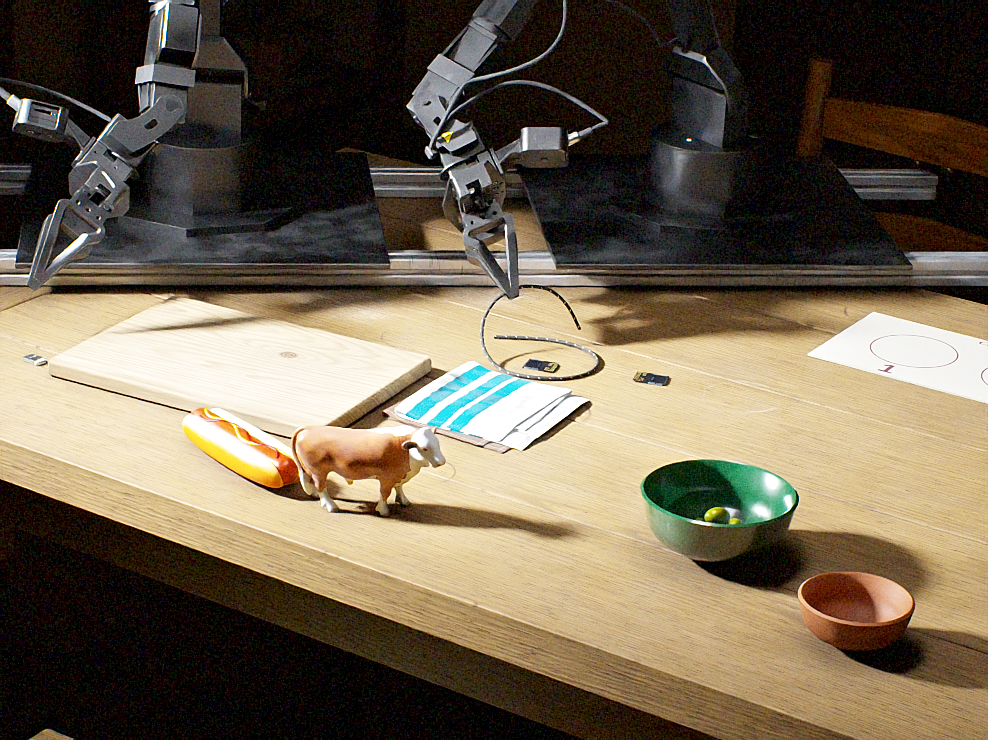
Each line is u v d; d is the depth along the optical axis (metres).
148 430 2.252
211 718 3.272
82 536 2.311
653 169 2.751
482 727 3.281
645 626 1.948
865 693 1.866
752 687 1.867
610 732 2.029
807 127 3.013
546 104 5.282
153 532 2.149
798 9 4.358
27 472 2.215
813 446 2.284
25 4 4.883
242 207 2.679
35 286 2.425
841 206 2.816
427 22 5.390
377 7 5.452
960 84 4.229
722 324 2.561
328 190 2.788
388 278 2.614
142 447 2.217
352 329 2.502
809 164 2.957
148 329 2.429
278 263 2.563
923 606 2.001
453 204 2.479
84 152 2.421
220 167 2.651
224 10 5.407
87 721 3.251
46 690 3.320
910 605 1.917
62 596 3.567
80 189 2.380
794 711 1.836
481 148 2.487
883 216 2.982
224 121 2.672
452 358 2.443
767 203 2.785
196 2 2.477
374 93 5.527
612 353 2.473
